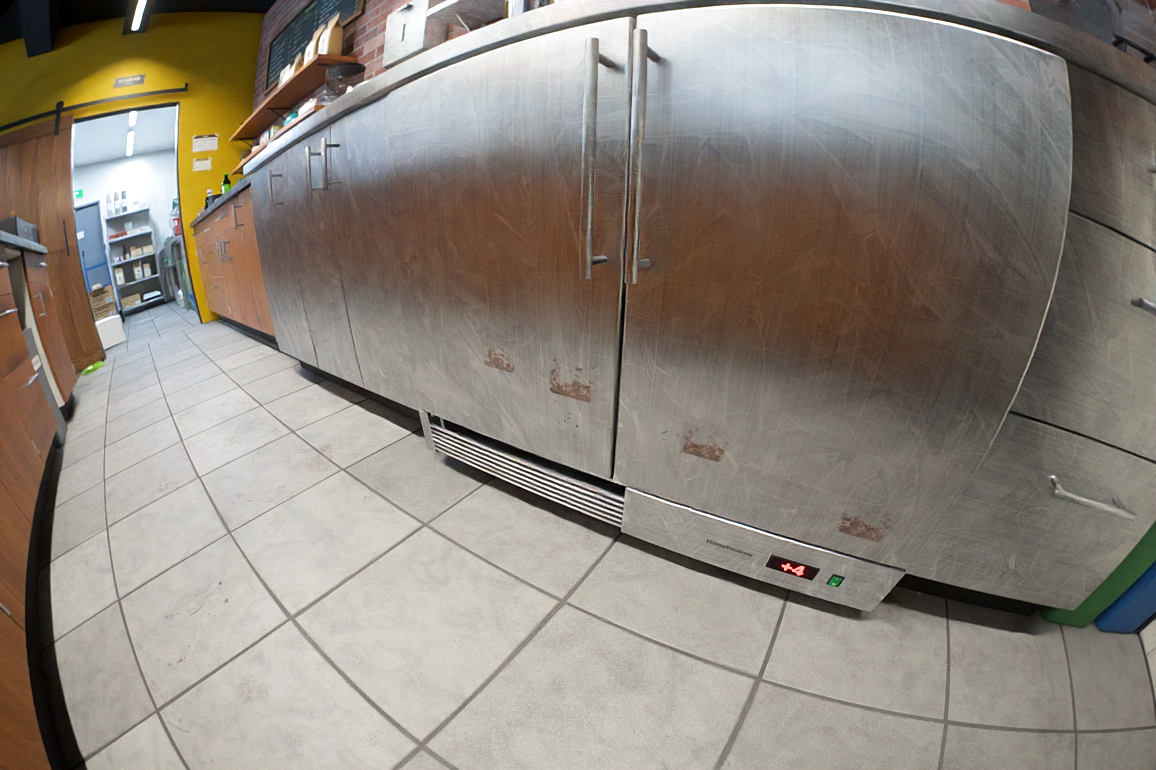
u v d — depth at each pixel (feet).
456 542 2.166
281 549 1.918
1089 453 0.829
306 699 1.130
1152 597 0.661
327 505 2.335
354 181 2.215
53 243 3.249
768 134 0.983
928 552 1.382
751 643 1.566
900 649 1.387
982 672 1.108
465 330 2.048
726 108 0.999
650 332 1.524
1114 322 0.642
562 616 1.742
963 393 1.000
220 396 3.780
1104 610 0.974
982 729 0.823
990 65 0.482
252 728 0.906
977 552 1.240
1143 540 0.741
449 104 1.460
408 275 2.102
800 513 1.517
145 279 11.252
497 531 2.266
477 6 2.638
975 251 0.814
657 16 0.903
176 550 1.690
